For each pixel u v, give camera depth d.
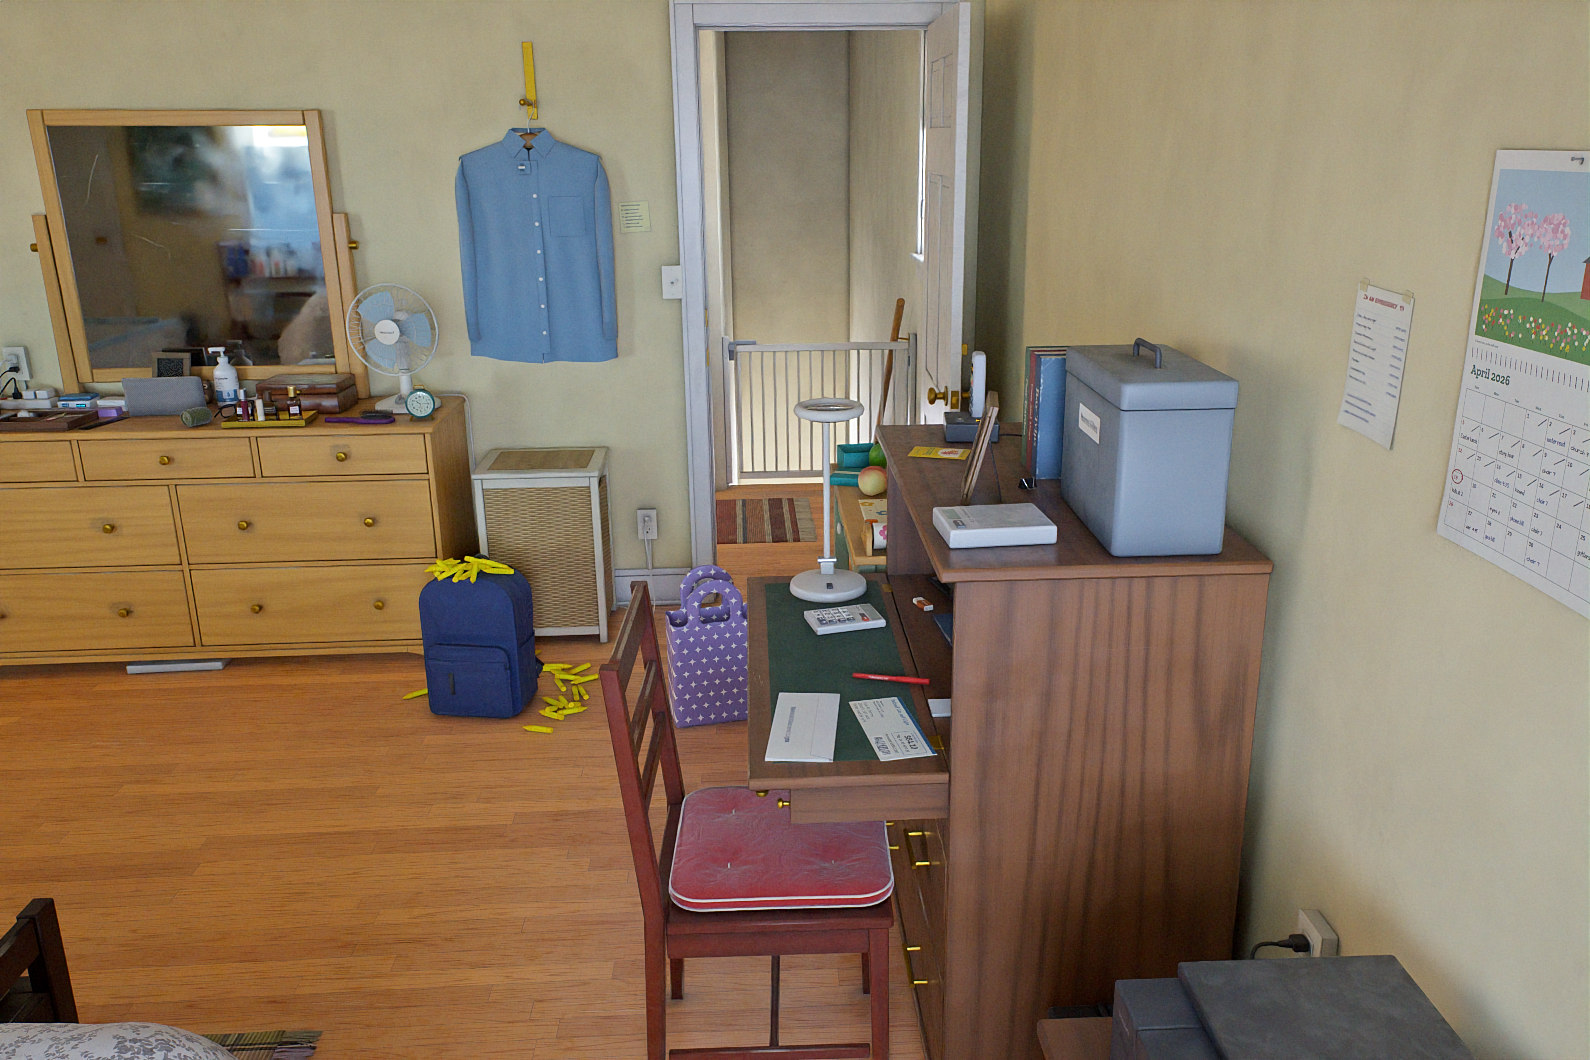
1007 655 1.866
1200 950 2.040
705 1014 2.488
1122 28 2.630
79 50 4.001
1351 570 1.677
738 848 2.175
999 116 3.912
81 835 3.155
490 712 3.738
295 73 4.054
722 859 2.151
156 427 3.892
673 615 3.703
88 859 3.051
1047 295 3.336
